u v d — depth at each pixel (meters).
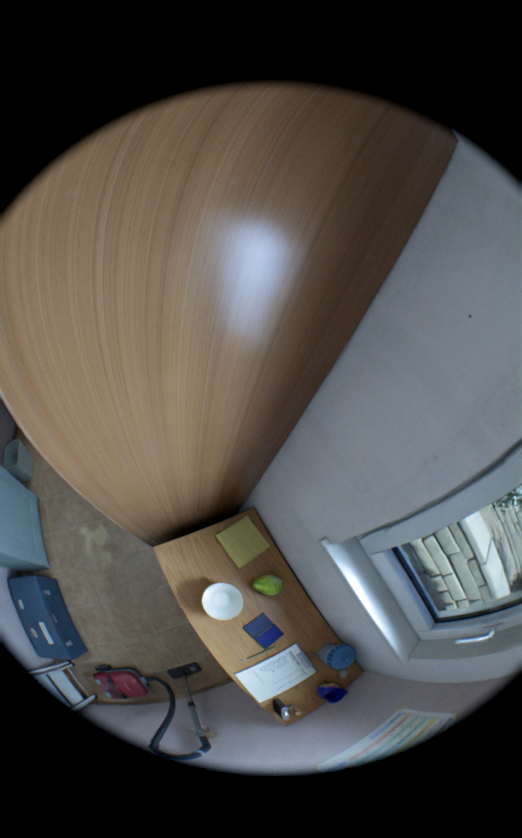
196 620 0.563
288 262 0.194
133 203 0.072
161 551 0.694
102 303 0.128
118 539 1.251
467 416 0.240
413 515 0.424
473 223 0.108
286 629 0.633
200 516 0.857
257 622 0.626
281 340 0.297
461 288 0.187
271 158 0.079
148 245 0.112
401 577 0.456
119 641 0.711
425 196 0.130
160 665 0.711
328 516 0.565
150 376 0.226
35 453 1.220
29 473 1.045
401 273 0.258
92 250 0.084
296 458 0.629
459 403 0.247
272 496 0.811
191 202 0.097
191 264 0.150
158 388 0.248
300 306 0.259
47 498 1.095
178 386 0.265
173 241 0.122
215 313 0.209
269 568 0.800
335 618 0.642
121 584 1.042
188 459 0.428
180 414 0.310
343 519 0.518
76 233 0.061
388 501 0.395
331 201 0.137
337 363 0.431
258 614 0.653
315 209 0.143
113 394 0.210
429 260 0.208
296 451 0.621
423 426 0.309
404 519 0.454
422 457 0.320
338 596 0.599
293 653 0.555
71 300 0.103
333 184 0.117
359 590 0.497
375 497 0.422
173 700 0.379
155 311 0.169
